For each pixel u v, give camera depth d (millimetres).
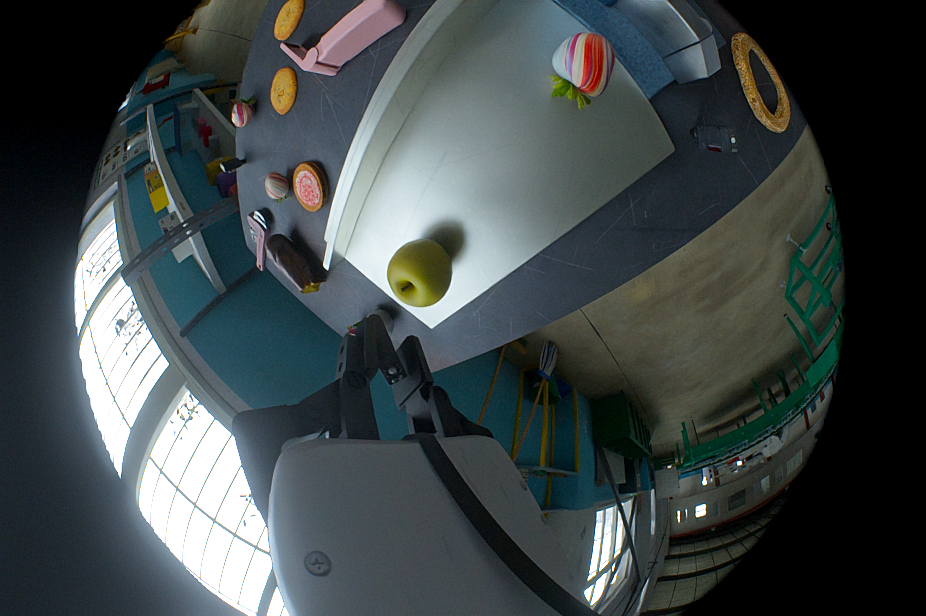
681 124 74
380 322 118
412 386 99
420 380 97
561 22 57
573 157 126
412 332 370
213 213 315
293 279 293
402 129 145
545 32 67
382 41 94
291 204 250
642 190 126
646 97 72
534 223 173
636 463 2142
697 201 104
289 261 282
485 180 161
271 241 263
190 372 318
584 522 850
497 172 153
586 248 181
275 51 83
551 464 1330
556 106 105
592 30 53
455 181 168
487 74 102
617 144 106
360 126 148
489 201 172
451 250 218
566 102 100
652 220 137
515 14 61
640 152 101
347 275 320
